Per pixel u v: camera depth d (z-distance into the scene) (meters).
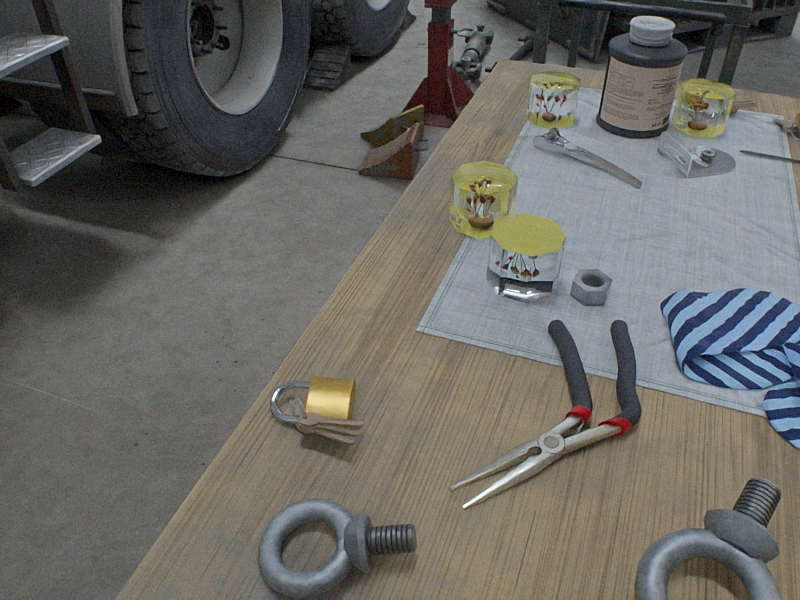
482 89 0.906
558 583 0.371
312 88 3.119
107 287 1.998
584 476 0.426
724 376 0.484
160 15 1.826
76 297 1.965
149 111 1.941
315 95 3.065
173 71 1.935
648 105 0.755
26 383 1.697
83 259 2.113
